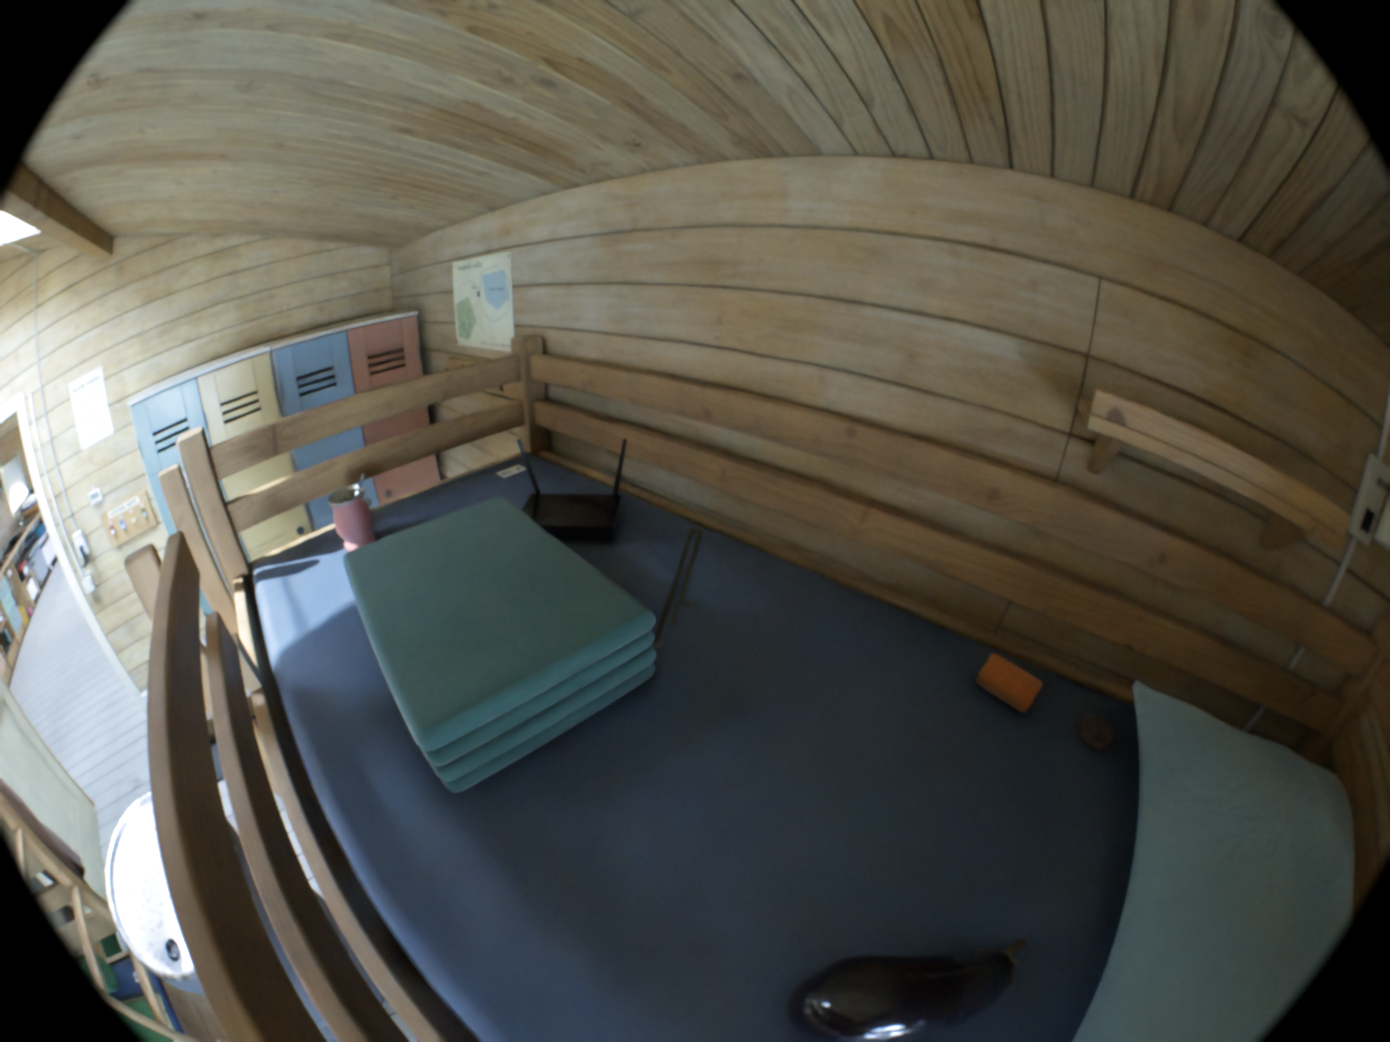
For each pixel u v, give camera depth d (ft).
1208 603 1.444
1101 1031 0.322
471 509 2.363
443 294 4.855
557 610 1.714
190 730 0.592
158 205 1.690
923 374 2.156
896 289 2.072
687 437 3.285
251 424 3.836
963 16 0.712
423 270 5.040
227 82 0.737
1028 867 1.064
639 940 0.982
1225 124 0.407
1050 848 1.105
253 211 2.850
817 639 2.164
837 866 1.200
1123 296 1.382
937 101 1.225
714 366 2.928
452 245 4.404
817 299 2.351
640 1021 0.749
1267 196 0.493
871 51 1.058
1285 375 0.883
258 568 2.297
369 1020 0.405
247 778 0.800
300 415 2.466
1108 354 1.530
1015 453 1.990
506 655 1.488
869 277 2.131
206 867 0.332
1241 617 1.300
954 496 2.103
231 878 0.390
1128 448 1.599
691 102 1.712
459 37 1.103
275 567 2.324
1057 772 1.388
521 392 3.964
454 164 2.579
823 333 2.409
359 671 1.747
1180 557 1.413
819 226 2.179
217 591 2.066
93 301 1.848
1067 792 1.295
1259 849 0.410
